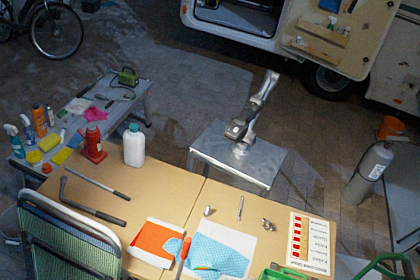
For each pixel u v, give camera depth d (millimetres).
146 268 1144
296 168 2806
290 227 1375
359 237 2286
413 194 2739
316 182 2702
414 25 2793
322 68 3796
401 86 3255
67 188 1368
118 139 2760
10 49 3763
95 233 1030
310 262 1244
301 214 1441
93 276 1146
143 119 3024
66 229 1118
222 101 3457
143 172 1517
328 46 3078
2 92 3036
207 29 3644
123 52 4026
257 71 4139
